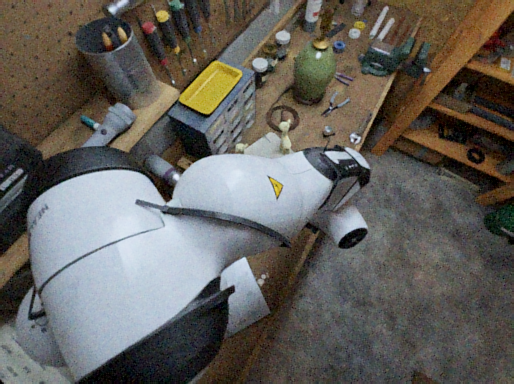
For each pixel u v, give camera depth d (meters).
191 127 0.775
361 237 0.499
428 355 1.483
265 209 0.200
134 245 0.168
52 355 0.201
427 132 1.802
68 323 0.147
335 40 1.314
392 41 1.297
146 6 0.559
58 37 0.439
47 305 0.156
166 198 0.935
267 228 0.199
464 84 1.503
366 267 1.693
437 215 1.851
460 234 1.793
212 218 0.185
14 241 0.409
